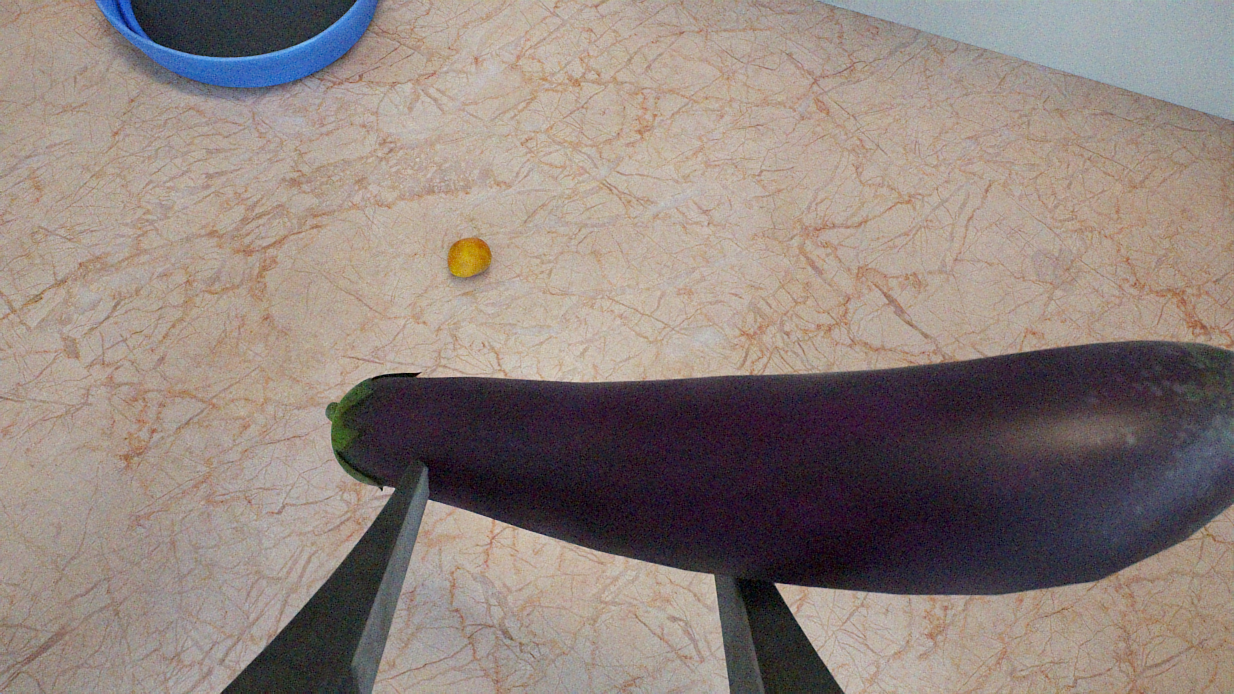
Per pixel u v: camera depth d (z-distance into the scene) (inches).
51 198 16.54
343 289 16.70
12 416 14.87
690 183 18.87
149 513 14.60
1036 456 4.32
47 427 14.89
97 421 15.06
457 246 16.60
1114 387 4.40
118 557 14.26
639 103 19.51
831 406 4.98
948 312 18.56
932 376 4.89
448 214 17.68
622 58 19.94
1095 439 4.27
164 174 17.09
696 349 17.33
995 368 4.76
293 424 15.55
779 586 15.71
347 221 17.28
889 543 4.68
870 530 4.70
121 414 15.16
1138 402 4.33
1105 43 20.72
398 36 19.25
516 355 16.70
